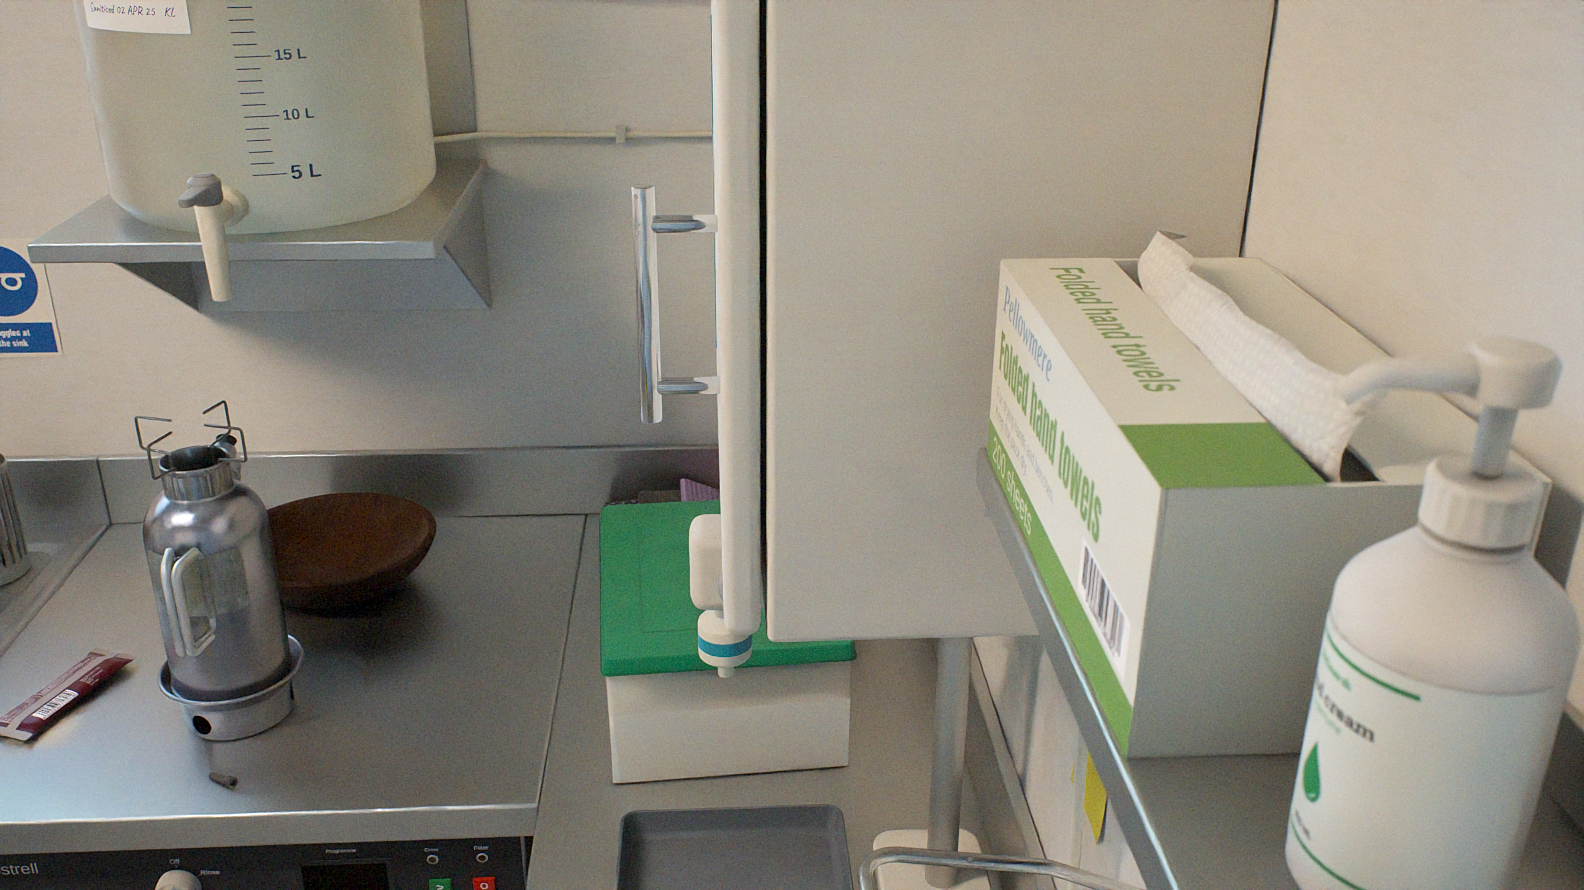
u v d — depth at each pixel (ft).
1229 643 1.465
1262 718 1.507
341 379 6.102
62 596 5.667
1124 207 2.278
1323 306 1.924
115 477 6.163
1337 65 1.969
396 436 6.227
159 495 4.559
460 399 6.175
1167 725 1.502
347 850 4.612
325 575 5.769
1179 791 1.466
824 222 2.255
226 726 4.750
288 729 4.848
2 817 4.406
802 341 2.336
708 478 6.352
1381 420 1.551
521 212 5.855
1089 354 1.737
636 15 5.564
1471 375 1.114
